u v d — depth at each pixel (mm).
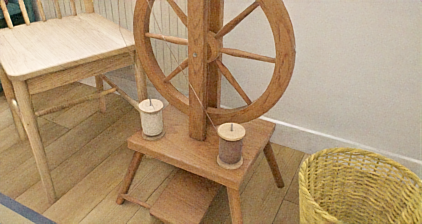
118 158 1312
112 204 1123
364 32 1042
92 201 1136
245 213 1082
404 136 1120
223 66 900
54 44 1057
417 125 1085
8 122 1527
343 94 1159
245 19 1216
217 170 888
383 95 1096
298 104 1259
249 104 909
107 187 1187
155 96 1588
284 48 784
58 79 982
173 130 1035
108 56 1020
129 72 1502
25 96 938
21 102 942
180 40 928
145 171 1250
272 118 1342
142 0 923
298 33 1144
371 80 1094
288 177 1211
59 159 1313
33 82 944
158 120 976
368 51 1060
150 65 1013
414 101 1058
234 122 950
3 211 1100
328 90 1179
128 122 1510
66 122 1519
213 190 1049
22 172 1257
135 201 1072
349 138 1218
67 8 1514
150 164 1280
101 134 1441
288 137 1326
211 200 1024
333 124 1225
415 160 1129
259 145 969
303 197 843
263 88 1303
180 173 1110
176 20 1256
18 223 1059
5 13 1156
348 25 1056
